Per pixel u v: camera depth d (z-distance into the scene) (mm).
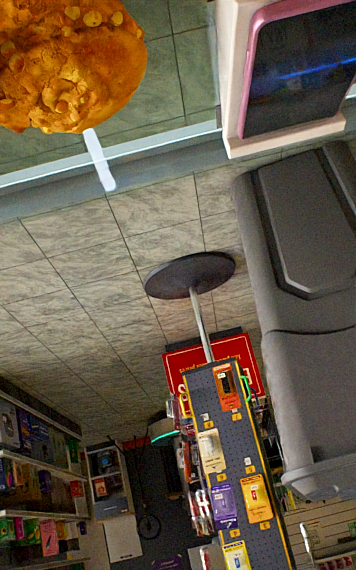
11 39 314
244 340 3871
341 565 6003
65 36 313
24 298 2829
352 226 2026
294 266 2023
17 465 3805
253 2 279
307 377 1833
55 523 4353
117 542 6433
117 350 3827
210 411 2650
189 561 6300
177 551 6347
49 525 4257
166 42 1595
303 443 1754
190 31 1578
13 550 4043
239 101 384
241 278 3205
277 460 6563
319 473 1711
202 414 2654
